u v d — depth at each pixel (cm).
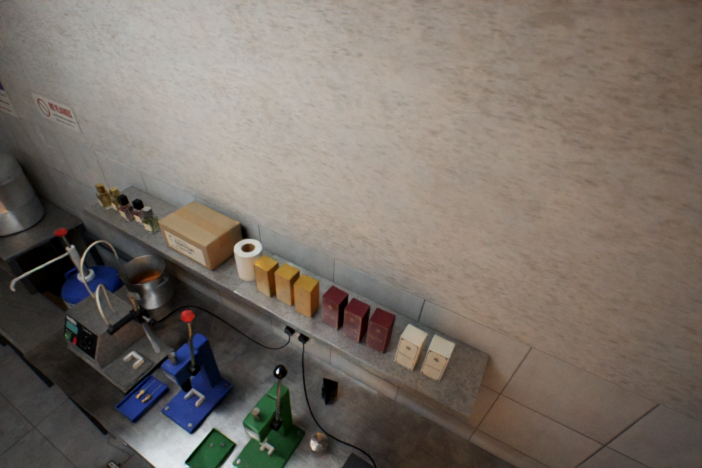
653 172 59.7
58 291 271.3
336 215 101.6
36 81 142.8
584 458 106.9
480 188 76.5
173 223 117.2
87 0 102.9
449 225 85.3
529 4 55.6
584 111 59.9
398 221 92.1
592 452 103.8
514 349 96.7
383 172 86.2
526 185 71.4
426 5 62.6
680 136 55.4
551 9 54.7
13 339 172.3
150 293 158.3
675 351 74.8
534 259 79.3
